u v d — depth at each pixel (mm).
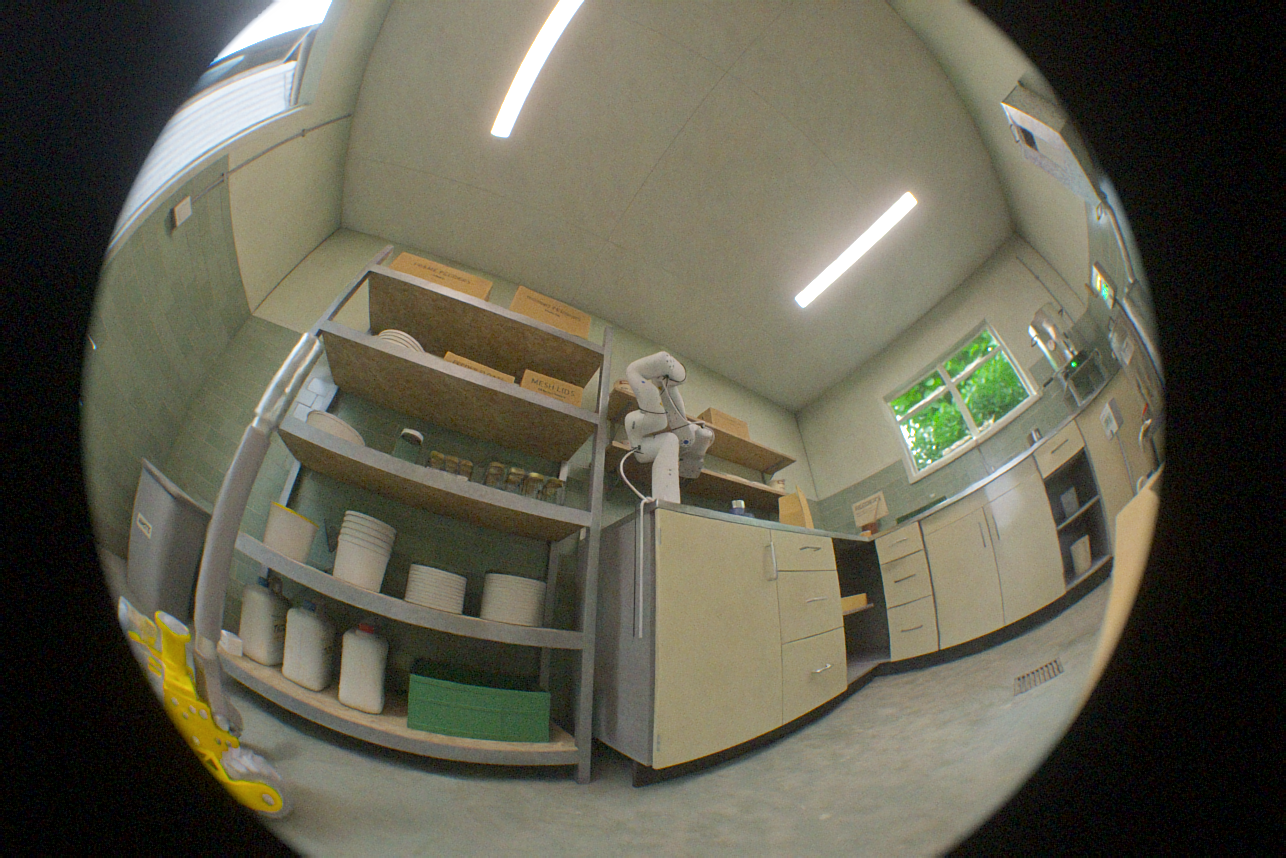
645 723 636
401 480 907
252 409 846
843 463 2493
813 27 602
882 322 2127
